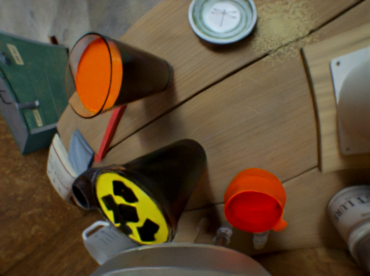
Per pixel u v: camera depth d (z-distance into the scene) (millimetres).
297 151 214
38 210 1118
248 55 212
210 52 232
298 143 211
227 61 226
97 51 152
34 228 1050
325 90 162
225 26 205
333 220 182
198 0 197
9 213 987
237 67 223
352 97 129
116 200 151
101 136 371
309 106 192
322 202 207
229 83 233
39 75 1140
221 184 277
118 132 343
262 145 235
